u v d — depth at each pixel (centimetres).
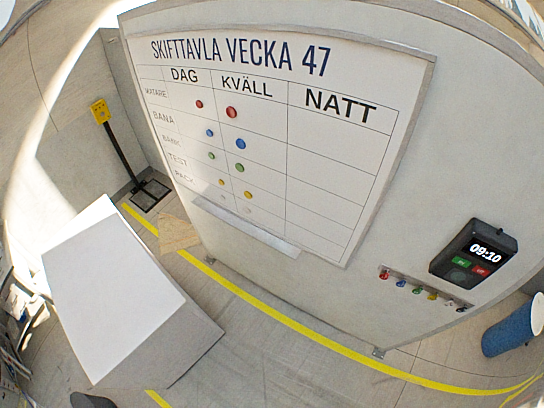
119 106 206.2
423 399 107.8
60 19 100.7
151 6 51.8
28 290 109.4
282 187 75.3
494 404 61.9
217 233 144.0
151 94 80.9
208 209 110.4
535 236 32.7
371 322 112.5
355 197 60.7
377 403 114.3
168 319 82.1
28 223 147.8
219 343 151.5
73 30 121.3
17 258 120.1
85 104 171.2
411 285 73.0
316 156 59.0
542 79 15.8
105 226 112.1
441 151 40.2
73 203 195.3
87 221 114.3
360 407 114.3
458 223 47.3
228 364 140.9
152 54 65.0
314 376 134.1
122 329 76.1
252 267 151.4
